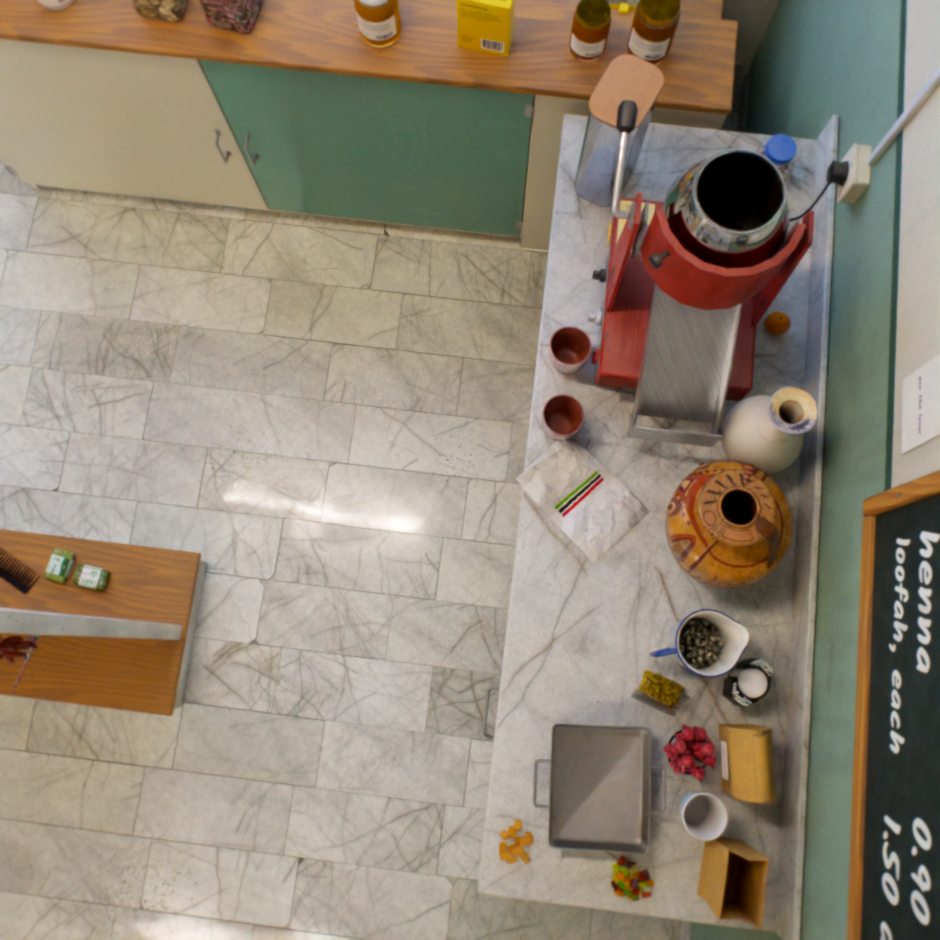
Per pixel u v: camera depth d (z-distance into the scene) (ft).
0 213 9.728
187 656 8.720
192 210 9.720
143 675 8.392
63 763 8.633
